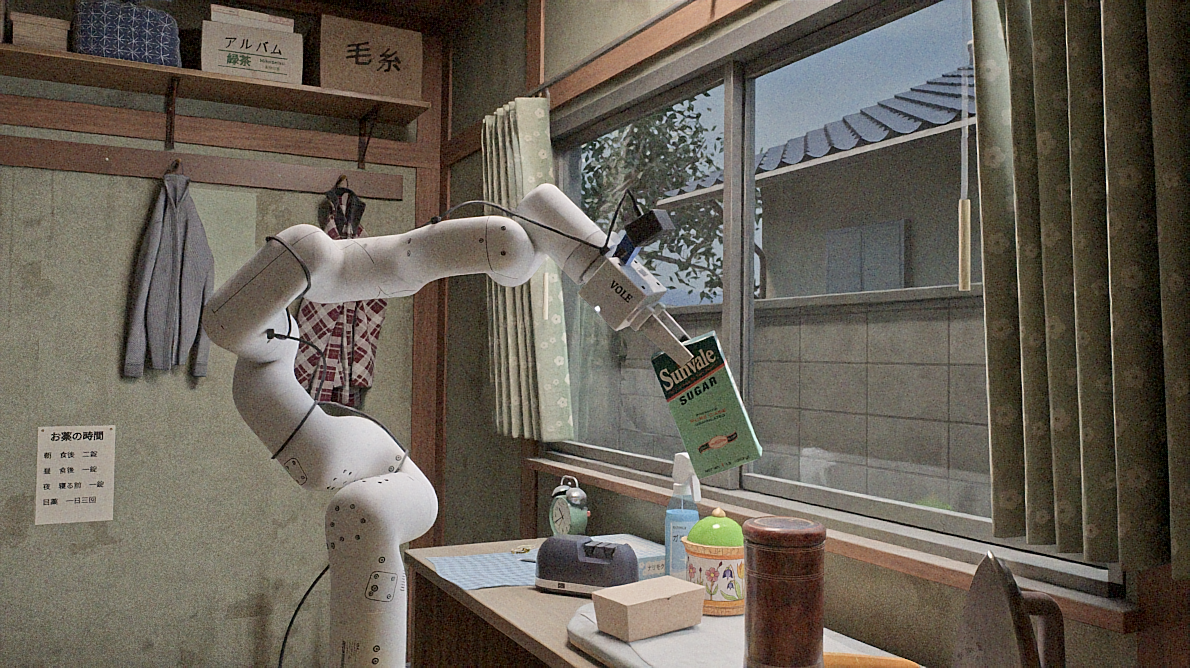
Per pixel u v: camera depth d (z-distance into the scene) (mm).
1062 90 1123
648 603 1369
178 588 3045
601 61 2337
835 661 1215
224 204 3134
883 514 1548
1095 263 1075
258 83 2906
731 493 1844
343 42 3037
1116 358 1032
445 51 3446
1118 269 1032
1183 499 991
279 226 3214
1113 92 1031
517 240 1204
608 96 2321
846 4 1601
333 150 3290
